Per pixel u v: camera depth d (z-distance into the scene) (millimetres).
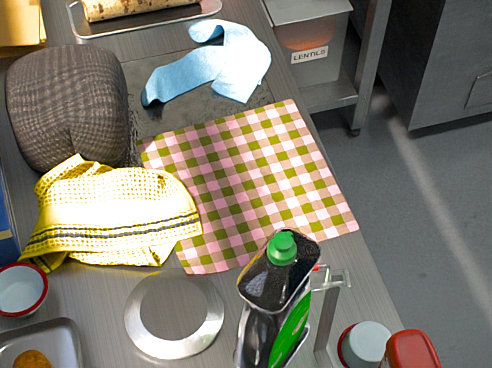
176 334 1070
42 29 1365
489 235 2247
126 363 1065
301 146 1270
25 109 1158
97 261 1137
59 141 1165
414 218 2274
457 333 2081
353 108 2324
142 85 1336
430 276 2171
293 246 869
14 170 1235
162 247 1160
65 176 1192
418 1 2082
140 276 1137
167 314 1086
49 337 1083
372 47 2114
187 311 1089
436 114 2310
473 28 2053
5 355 1068
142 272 1141
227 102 1319
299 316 999
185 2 1422
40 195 1176
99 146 1184
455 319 2102
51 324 1083
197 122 1295
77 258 1139
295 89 1338
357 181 2341
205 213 1197
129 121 1293
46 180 1181
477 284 2161
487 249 2222
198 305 1095
